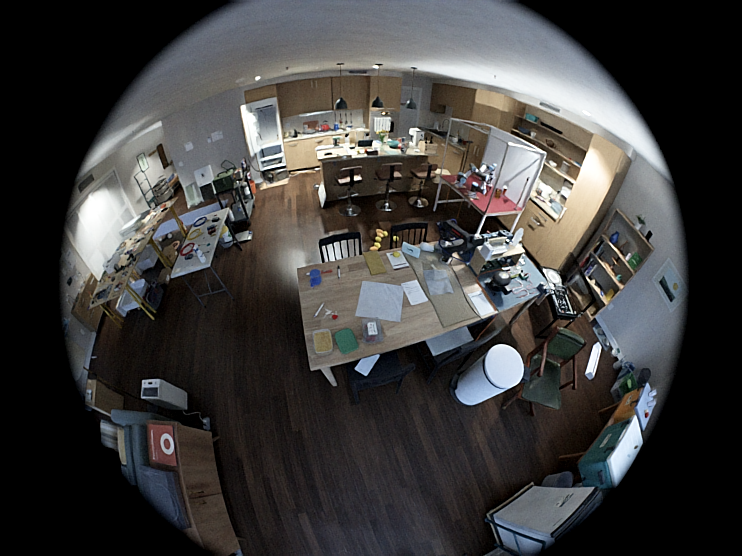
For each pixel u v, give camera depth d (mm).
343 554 834
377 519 1108
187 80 784
